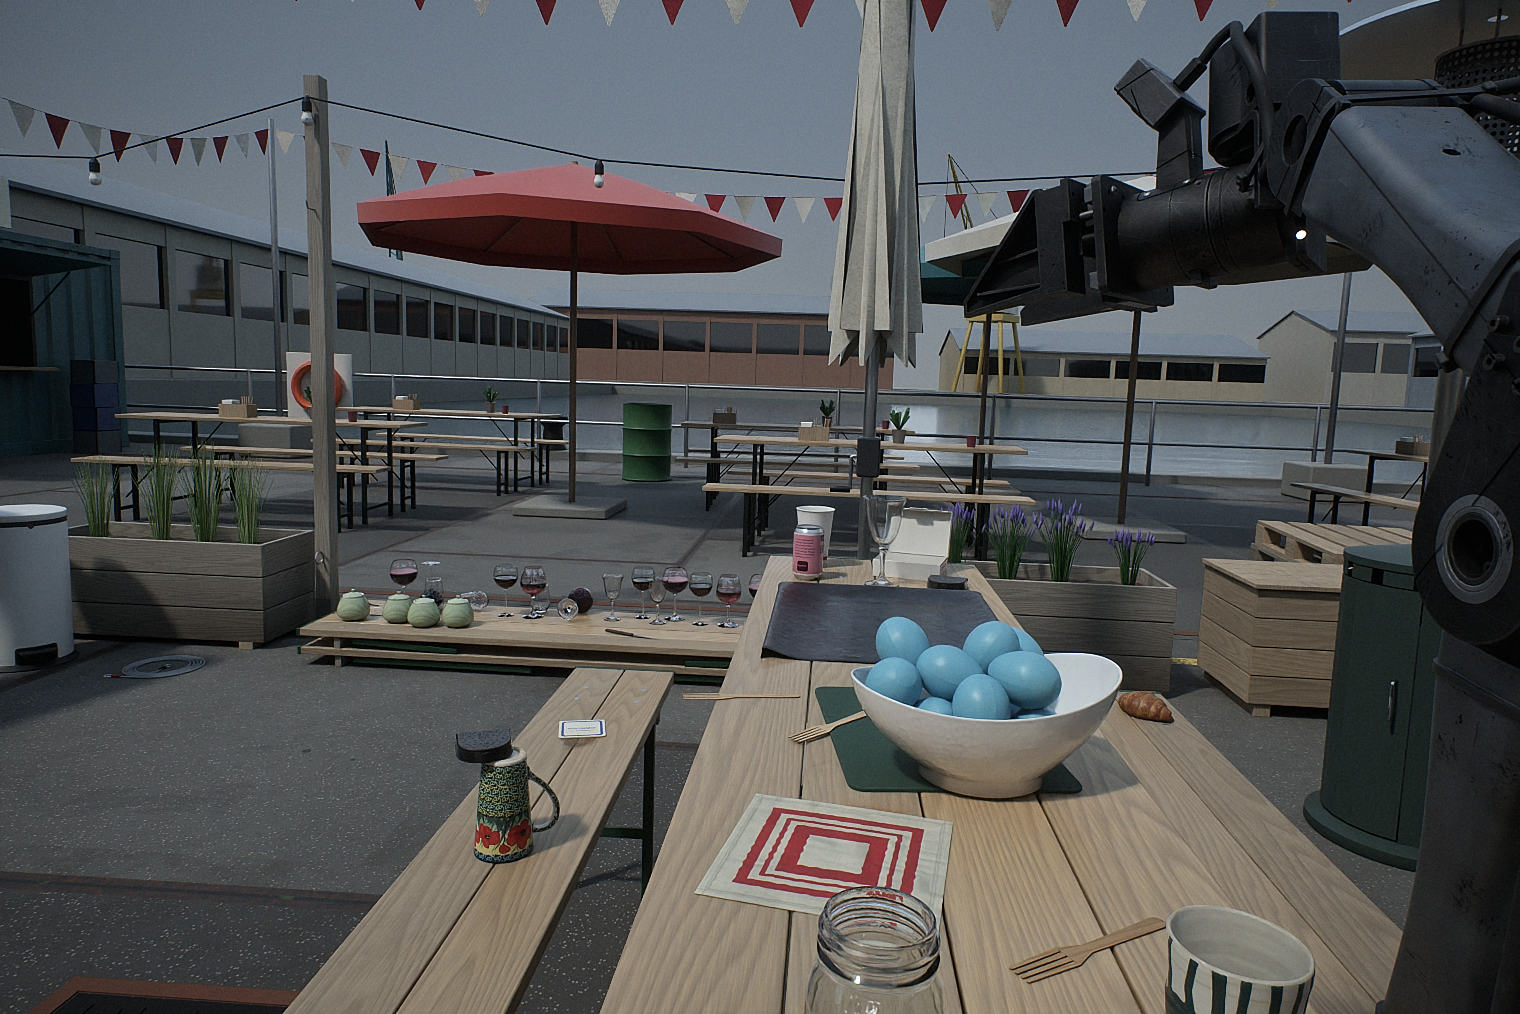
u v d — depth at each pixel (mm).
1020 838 911
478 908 1298
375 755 2955
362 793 2691
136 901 2130
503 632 3820
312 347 4133
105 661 3794
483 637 3739
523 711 3374
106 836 2414
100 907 2105
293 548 4186
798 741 1135
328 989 1123
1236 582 3705
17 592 3638
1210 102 581
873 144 2658
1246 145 562
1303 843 1571
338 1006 1094
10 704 3303
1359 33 2438
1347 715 2591
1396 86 459
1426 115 431
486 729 3194
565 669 3865
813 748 1115
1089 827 939
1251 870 1475
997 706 959
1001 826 934
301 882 2223
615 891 2222
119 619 4037
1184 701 3731
